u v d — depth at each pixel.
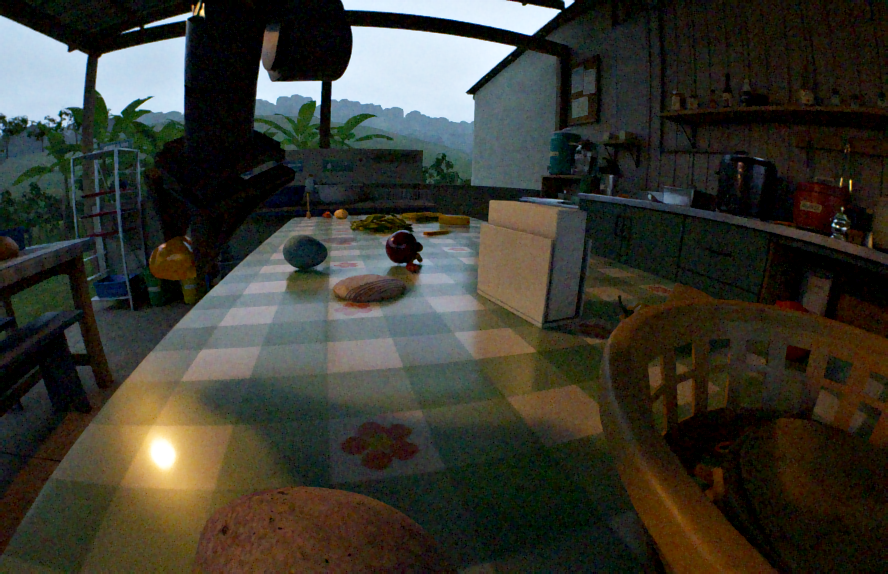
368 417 0.225
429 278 0.564
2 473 0.626
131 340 1.863
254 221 2.849
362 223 1.096
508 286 0.426
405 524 0.080
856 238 0.775
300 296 0.458
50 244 1.098
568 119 3.290
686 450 0.183
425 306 0.438
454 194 3.287
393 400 0.246
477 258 0.727
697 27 1.689
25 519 0.085
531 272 0.384
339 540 0.062
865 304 1.004
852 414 0.146
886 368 0.130
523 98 4.124
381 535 0.069
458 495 0.166
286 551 0.056
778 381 0.190
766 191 1.295
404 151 3.011
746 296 1.280
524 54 3.937
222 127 0.213
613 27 2.447
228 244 2.835
